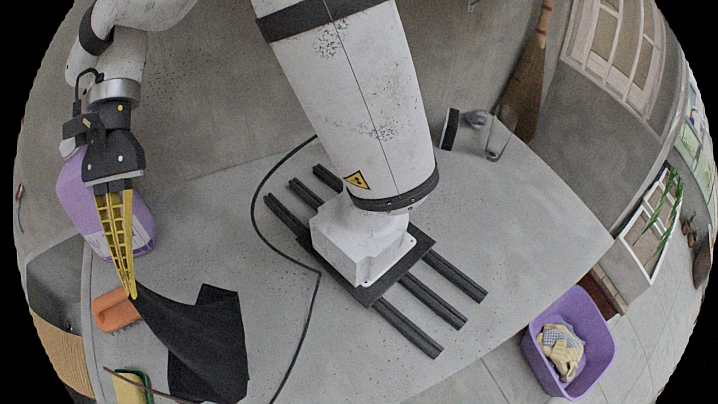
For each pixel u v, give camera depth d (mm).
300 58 158
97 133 197
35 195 364
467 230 589
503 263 538
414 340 423
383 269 484
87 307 387
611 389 892
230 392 331
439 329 451
